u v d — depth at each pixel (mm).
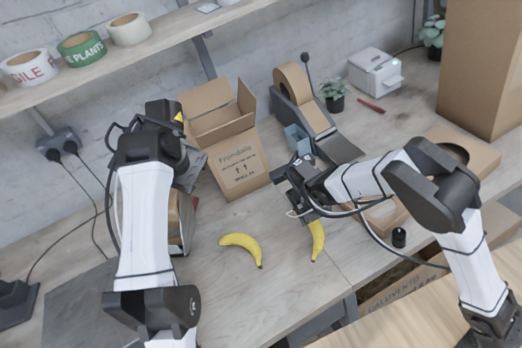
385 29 1549
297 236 999
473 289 577
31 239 1242
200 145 955
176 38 877
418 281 1372
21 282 1046
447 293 771
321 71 1518
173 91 1267
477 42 946
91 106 1167
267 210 1092
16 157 1150
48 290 1064
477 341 637
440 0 1599
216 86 1111
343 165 694
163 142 531
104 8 1029
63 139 1140
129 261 477
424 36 1387
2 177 1167
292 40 1370
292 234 1007
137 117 589
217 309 898
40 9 969
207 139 941
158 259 490
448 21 996
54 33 1010
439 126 1113
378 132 1230
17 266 1164
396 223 928
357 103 1375
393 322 754
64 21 1004
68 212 1345
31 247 1213
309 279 899
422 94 1324
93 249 1141
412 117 1246
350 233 967
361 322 769
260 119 1511
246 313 874
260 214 1087
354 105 1370
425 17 1492
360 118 1306
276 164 1232
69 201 1321
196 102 1102
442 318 738
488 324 596
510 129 1091
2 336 992
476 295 579
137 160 532
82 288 965
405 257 721
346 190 648
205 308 908
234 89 1373
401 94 1352
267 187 1162
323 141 1155
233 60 1305
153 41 875
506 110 1014
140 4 1066
